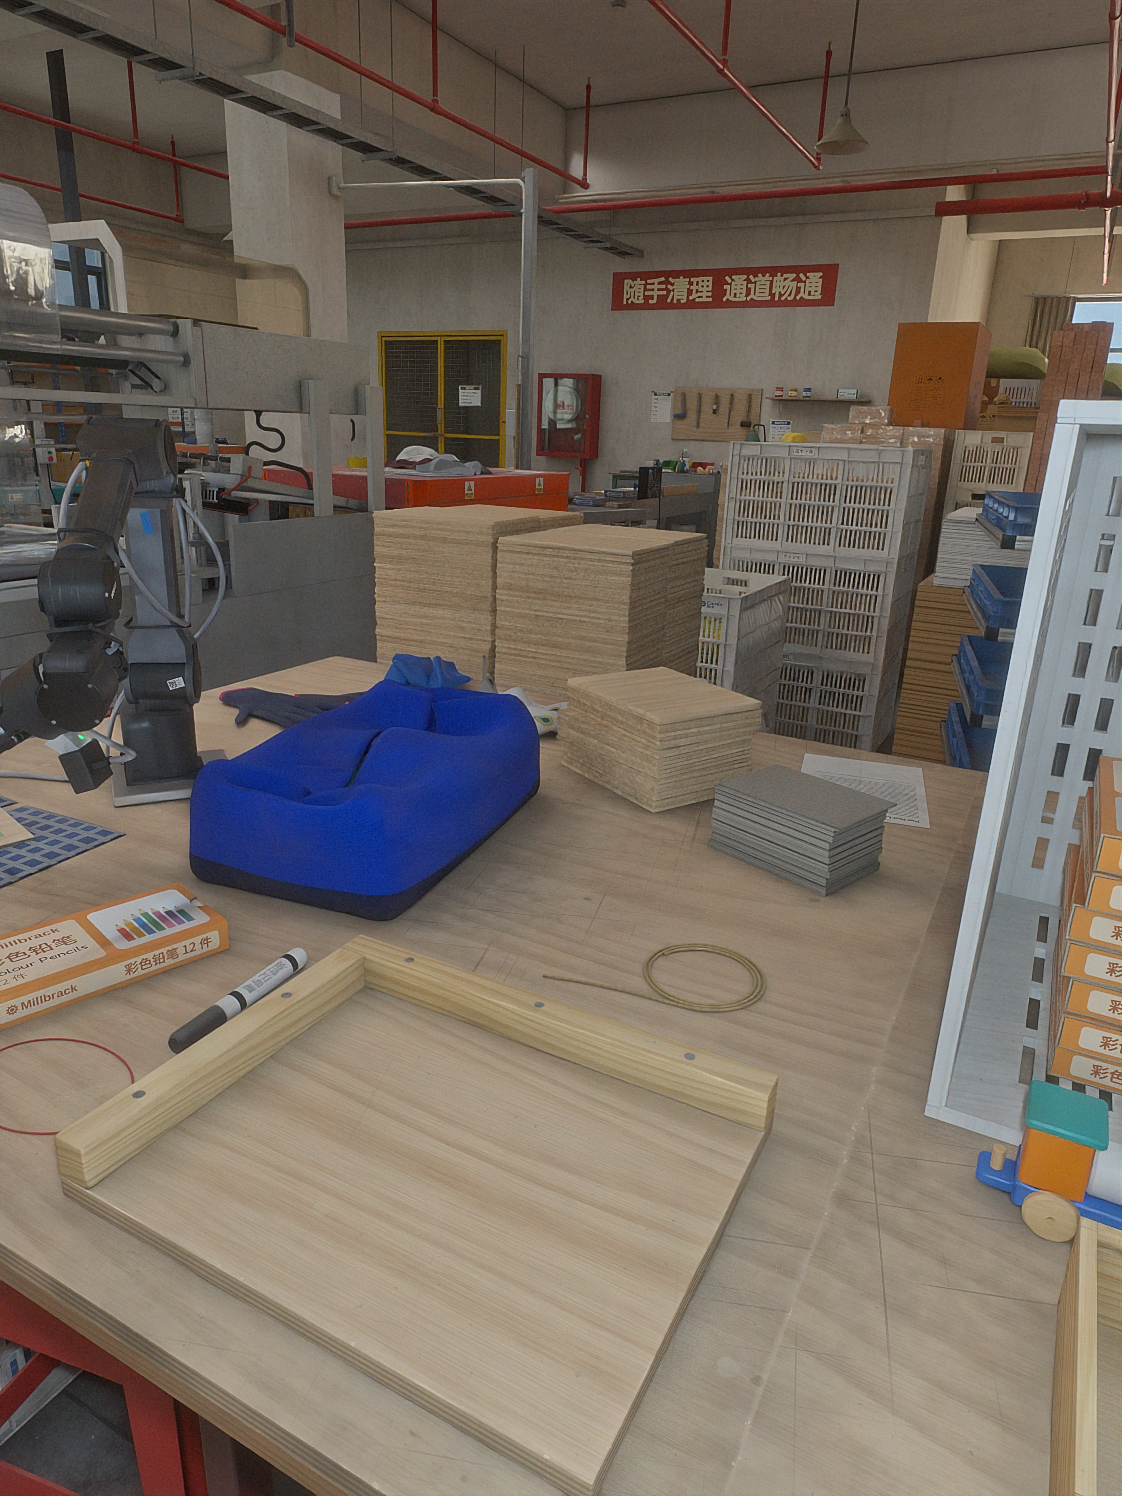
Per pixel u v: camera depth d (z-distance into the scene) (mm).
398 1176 585
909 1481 439
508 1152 608
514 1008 709
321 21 5817
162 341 2676
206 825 939
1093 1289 470
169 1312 508
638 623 1679
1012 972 844
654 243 9478
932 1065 734
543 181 8382
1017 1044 742
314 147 5947
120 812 1136
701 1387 479
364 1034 719
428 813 924
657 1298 510
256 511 3835
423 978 745
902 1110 683
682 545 1802
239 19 5396
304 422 6292
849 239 8655
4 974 754
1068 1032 688
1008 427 5276
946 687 2849
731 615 3091
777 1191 605
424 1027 730
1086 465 857
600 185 8537
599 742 1260
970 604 2311
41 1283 535
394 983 762
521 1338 484
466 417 13298
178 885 907
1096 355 3786
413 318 10974
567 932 906
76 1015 753
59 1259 537
